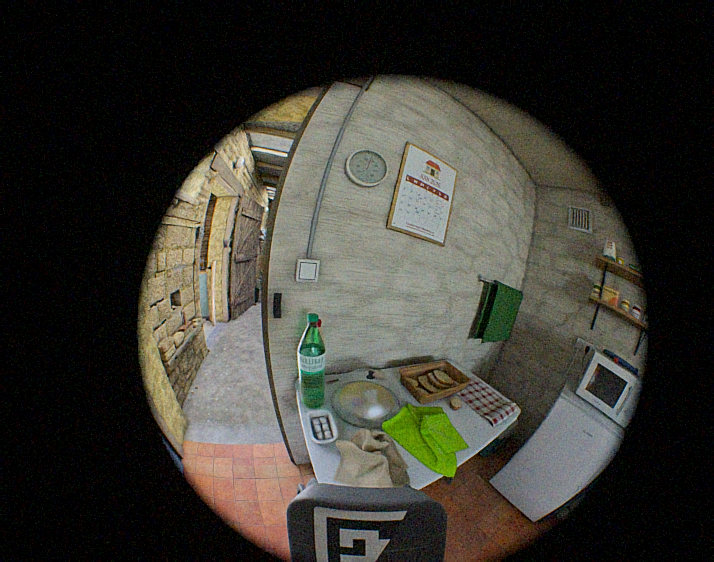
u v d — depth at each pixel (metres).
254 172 1.916
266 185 2.823
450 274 0.886
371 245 0.638
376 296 0.740
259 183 2.453
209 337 1.788
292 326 0.608
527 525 0.496
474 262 0.945
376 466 0.387
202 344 1.370
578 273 0.893
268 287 0.514
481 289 1.063
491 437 0.550
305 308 0.615
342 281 0.641
